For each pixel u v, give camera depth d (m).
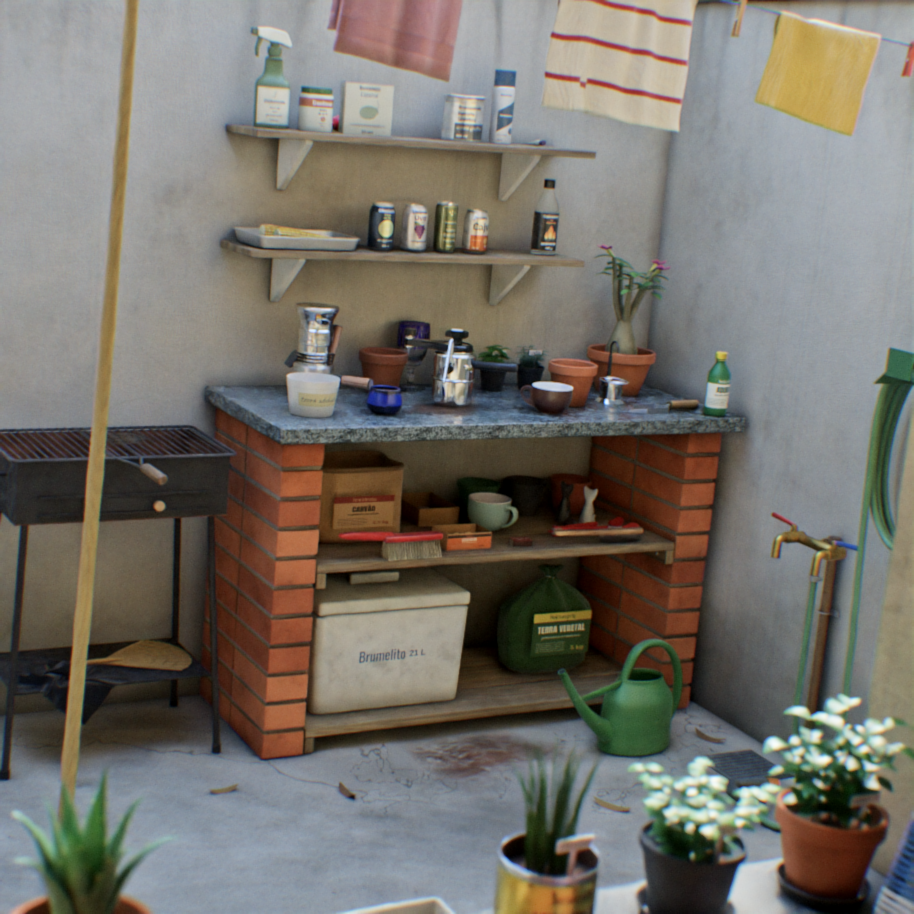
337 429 3.905
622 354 4.578
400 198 4.415
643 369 4.623
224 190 4.188
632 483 4.698
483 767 4.160
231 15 4.094
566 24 3.133
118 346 4.157
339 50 2.949
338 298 4.400
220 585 4.313
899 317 3.972
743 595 4.523
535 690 4.528
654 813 2.144
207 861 3.558
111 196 2.905
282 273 4.231
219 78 4.116
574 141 4.616
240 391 4.243
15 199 3.960
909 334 3.945
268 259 4.284
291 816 3.801
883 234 4.012
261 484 4.046
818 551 4.126
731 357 4.538
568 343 4.763
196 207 4.165
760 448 4.440
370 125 4.189
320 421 3.954
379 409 4.076
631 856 3.743
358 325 4.445
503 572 4.845
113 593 4.305
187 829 3.698
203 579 4.412
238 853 3.604
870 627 4.091
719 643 4.624
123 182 2.897
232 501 4.222
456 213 4.326
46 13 3.895
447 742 4.299
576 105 3.175
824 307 4.203
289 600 4.021
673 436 4.515
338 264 4.377
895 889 2.130
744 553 4.514
